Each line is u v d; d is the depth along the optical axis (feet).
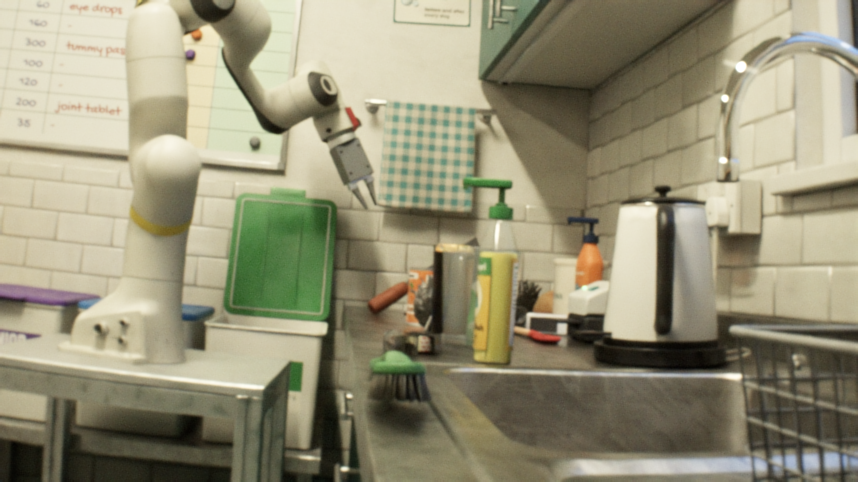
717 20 4.878
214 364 4.643
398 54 7.422
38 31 7.088
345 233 7.053
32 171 6.879
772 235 3.975
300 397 5.486
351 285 6.971
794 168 3.852
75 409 5.874
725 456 1.597
